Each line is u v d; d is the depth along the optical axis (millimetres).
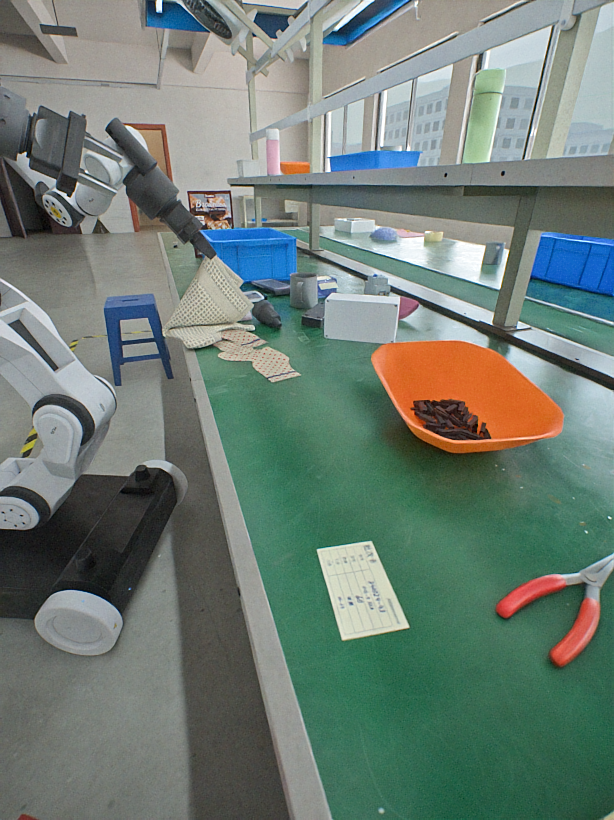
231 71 9142
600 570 359
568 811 229
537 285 1386
